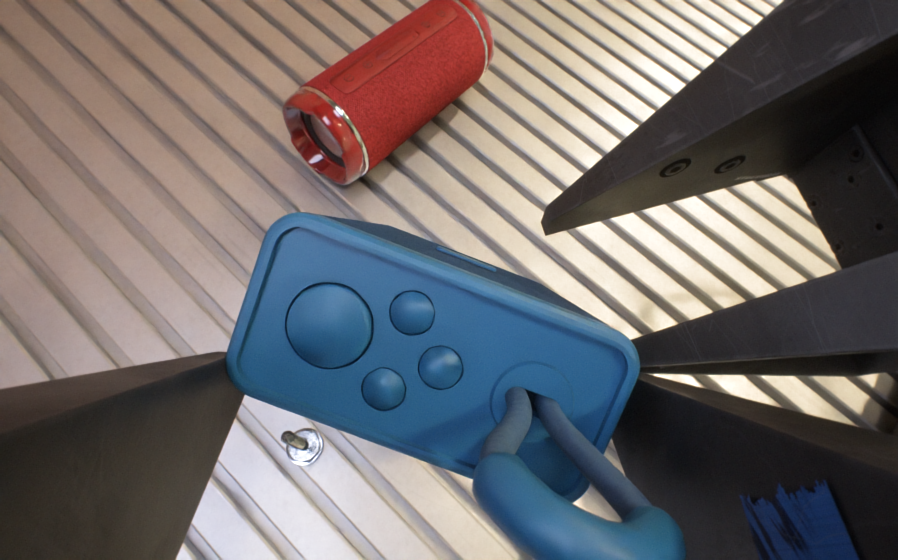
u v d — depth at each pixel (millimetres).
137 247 333
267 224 355
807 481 54
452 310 90
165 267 342
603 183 126
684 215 424
